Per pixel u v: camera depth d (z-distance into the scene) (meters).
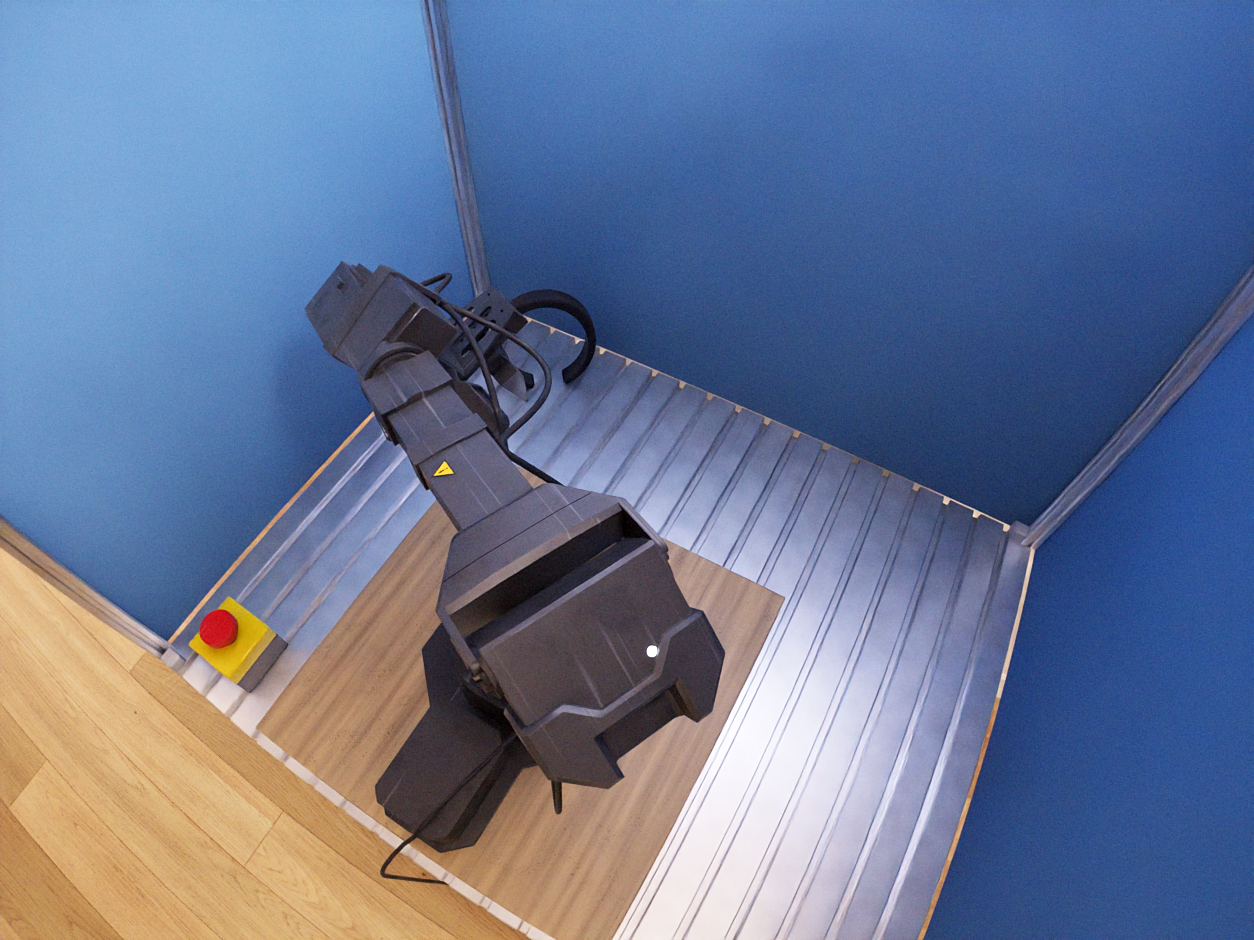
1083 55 0.409
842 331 0.728
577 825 0.602
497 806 0.604
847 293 0.687
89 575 0.565
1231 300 0.457
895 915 0.562
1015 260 0.562
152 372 0.556
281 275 0.651
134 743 1.355
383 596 0.730
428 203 0.807
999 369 0.655
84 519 0.541
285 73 0.541
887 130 0.538
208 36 0.456
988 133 0.493
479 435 0.356
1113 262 0.510
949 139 0.515
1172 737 0.357
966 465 0.774
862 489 0.835
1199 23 0.351
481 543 0.306
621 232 0.781
